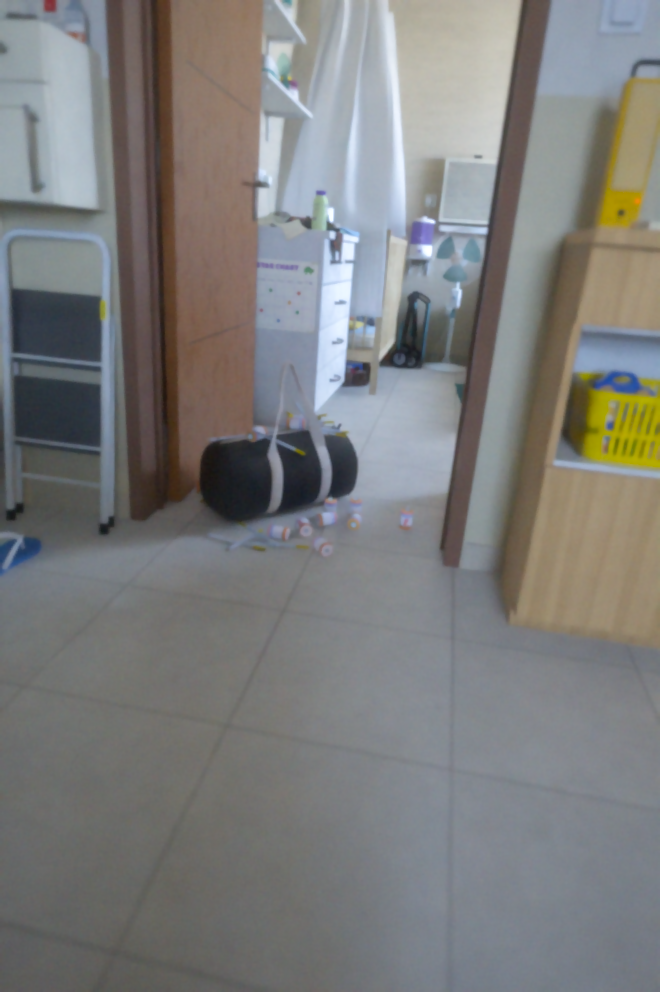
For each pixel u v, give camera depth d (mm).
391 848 918
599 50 1305
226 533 1868
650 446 1294
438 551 1855
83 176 1479
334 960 768
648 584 1339
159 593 1528
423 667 1327
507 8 4242
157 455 1930
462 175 4565
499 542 1721
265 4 2630
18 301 1702
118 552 1709
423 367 4890
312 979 747
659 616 1359
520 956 788
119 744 1068
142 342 1740
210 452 1923
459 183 4583
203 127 1860
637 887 888
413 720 1174
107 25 1453
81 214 1623
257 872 869
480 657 1375
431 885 869
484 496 1684
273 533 1835
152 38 1580
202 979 738
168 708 1158
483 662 1359
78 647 1308
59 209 1629
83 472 1891
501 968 773
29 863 857
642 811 1014
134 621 1410
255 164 2417
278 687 1235
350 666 1313
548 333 1484
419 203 4754
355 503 2022
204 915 808
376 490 2293
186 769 1028
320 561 1743
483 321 1524
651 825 989
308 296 2775
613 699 1273
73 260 1669
